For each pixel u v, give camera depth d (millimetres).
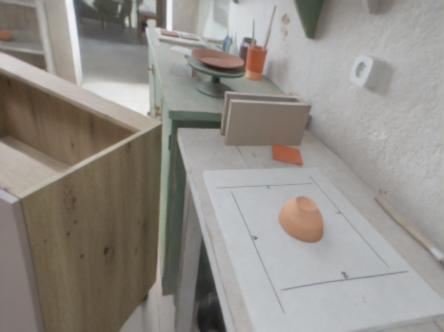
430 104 719
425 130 729
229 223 605
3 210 646
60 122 1268
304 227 595
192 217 1030
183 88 1130
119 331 1307
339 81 999
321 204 722
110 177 868
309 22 1096
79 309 925
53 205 714
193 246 1097
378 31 855
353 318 483
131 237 1074
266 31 1515
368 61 835
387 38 827
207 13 2962
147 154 1012
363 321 483
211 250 575
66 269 819
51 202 707
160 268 1460
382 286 549
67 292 852
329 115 1047
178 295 1233
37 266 729
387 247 639
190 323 1302
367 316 492
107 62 4302
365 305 508
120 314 1171
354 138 936
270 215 651
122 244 1033
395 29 805
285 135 979
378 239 654
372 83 853
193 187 739
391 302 525
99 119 1160
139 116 1051
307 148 1011
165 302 1440
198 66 1061
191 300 1235
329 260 574
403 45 783
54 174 714
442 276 627
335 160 972
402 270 592
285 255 562
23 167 717
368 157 886
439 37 703
